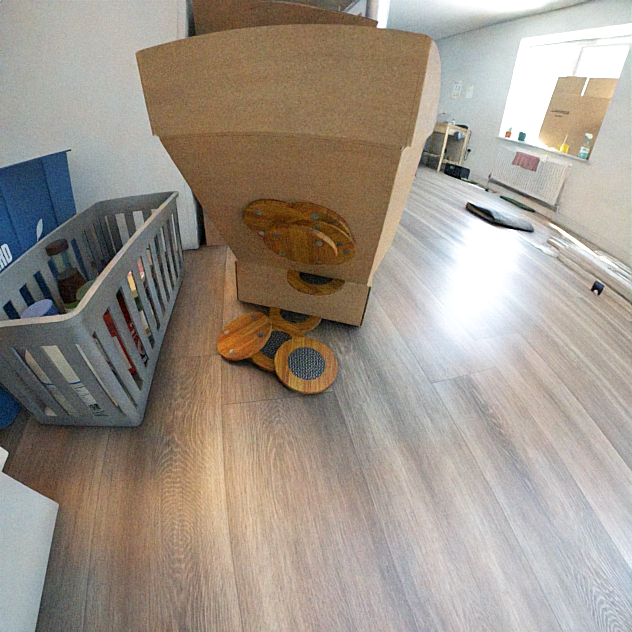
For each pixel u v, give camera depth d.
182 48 0.144
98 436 0.296
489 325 0.569
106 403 0.274
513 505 0.264
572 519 0.234
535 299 0.704
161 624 0.153
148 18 0.325
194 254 0.709
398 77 0.141
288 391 0.397
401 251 0.832
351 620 0.177
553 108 1.909
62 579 0.156
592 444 0.322
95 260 0.487
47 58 0.301
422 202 1.473
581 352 0.521
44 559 0.160
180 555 0.211
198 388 0.383
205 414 0.352
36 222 0.340
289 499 0.277
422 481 0.299
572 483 0.275
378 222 0.283
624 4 0.836
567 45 1.483
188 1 0.342
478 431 0.356
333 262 0.377
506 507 0.263
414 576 0.211
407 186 0.284
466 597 0.186
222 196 0.299
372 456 0.326
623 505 0.231
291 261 0.435
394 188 0.232
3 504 0.139
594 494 0.255
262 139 0.205
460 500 0.277
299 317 0.510
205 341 0.459
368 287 0.453
